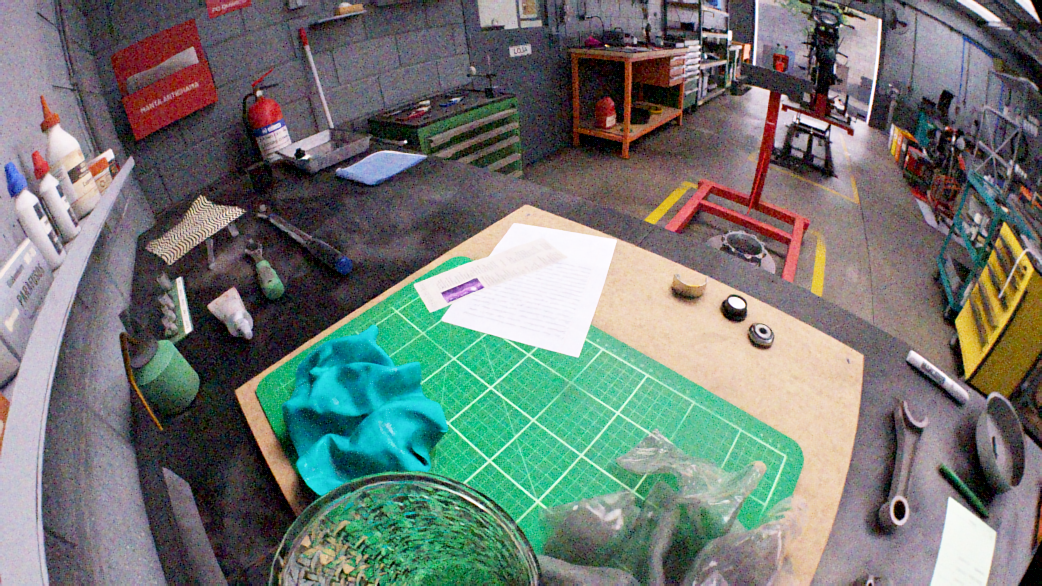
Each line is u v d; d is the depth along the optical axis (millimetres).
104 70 845
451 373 343
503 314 394
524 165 2908
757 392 273
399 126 1633
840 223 1891
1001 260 448
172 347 349
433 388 332
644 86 3829
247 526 248
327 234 625
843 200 2131
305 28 1399
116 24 786
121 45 851
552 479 252
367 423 264
